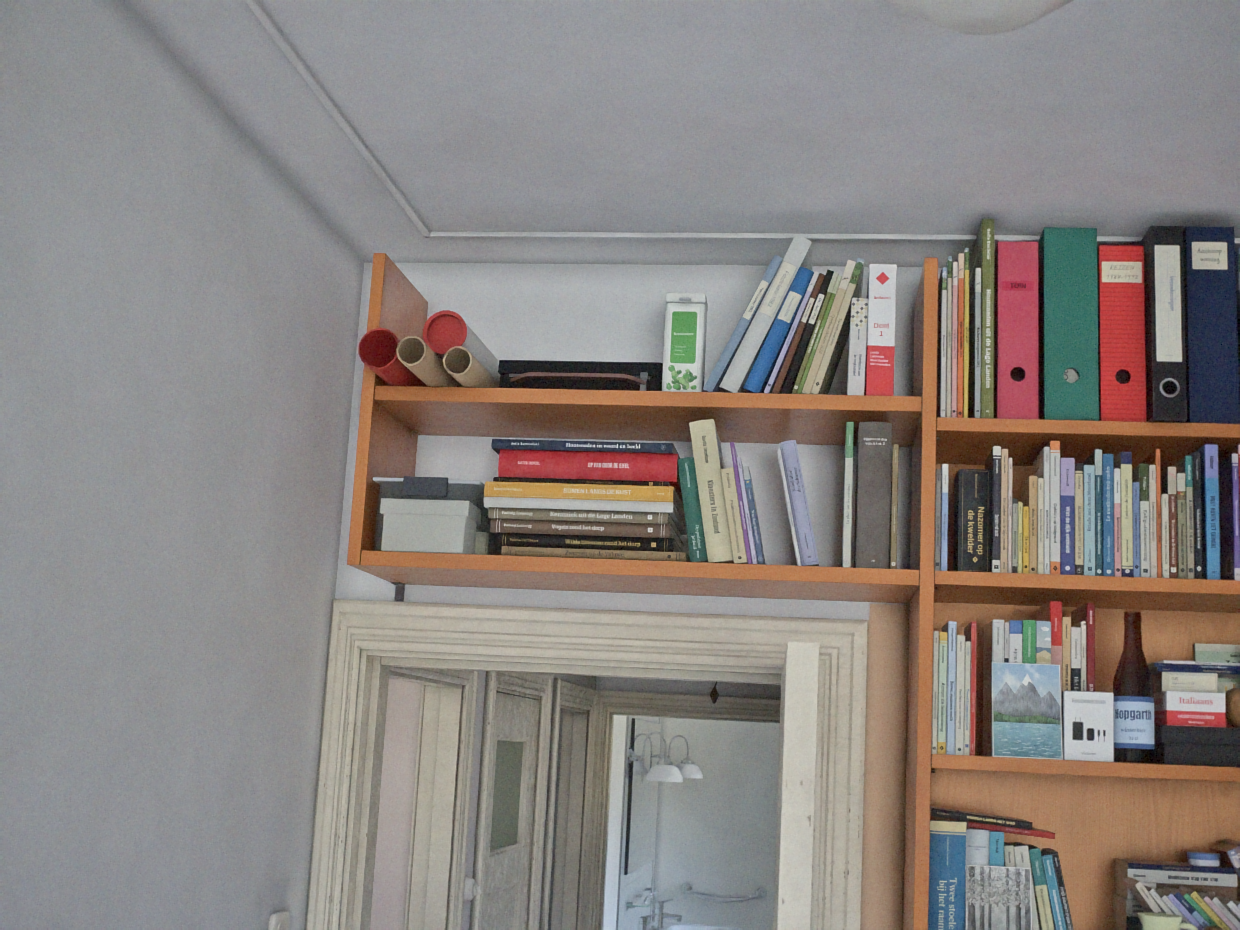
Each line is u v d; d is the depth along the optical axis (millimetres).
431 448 2792
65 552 1773
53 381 1735
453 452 2785
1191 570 2306
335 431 2739
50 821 1751
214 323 2187
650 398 2454
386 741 4044
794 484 2403
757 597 2643
